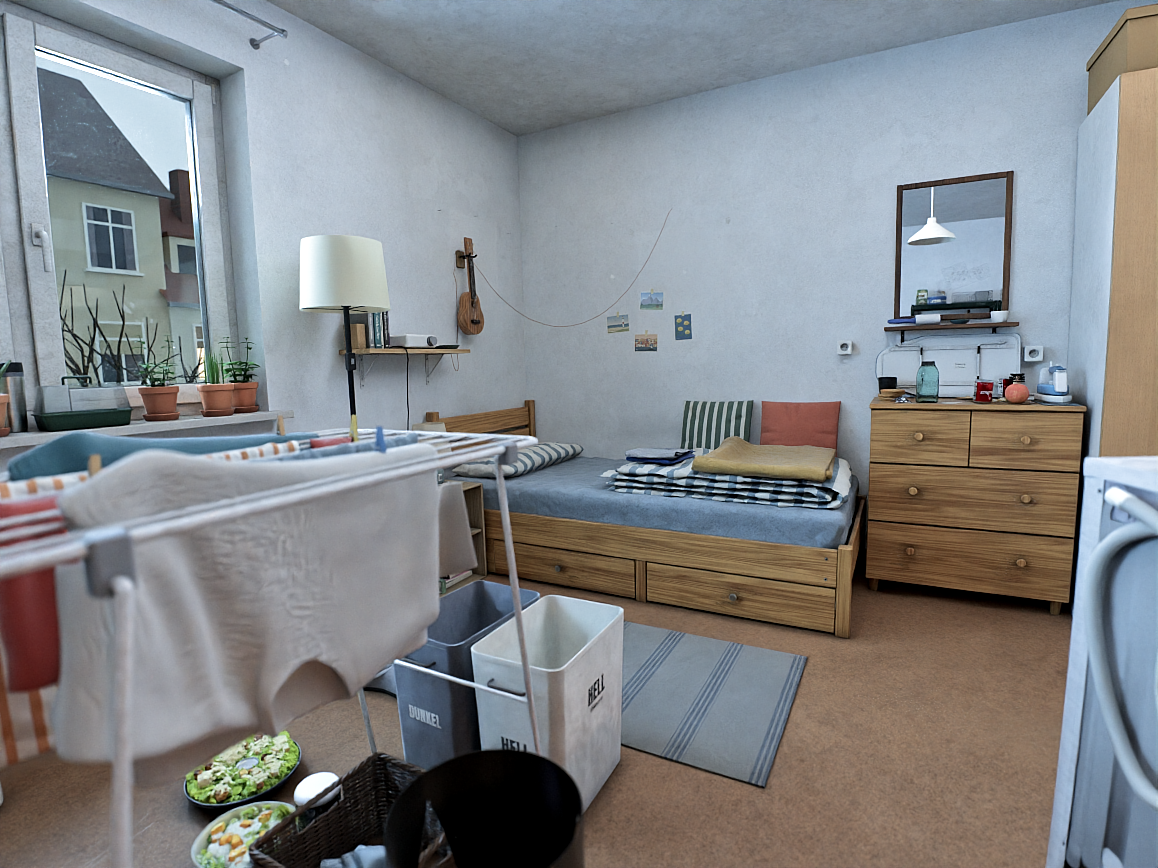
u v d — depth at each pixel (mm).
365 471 783
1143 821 865
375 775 1298
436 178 3099
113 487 568
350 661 818
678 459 2730
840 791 1411
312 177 2448
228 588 674
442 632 1626
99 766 1547
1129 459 951
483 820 875
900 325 2835
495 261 3571
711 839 1281
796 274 3034
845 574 2168
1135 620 882
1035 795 1363
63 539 492
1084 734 985
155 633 583
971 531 2394
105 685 529
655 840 1284
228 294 2313
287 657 727
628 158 3392
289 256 2370
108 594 480
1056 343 2550
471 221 3361
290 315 2385
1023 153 2525
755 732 1645
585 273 3607
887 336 2868
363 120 2666
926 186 2699
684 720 1713
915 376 2773
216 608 670
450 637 1653
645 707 1784
